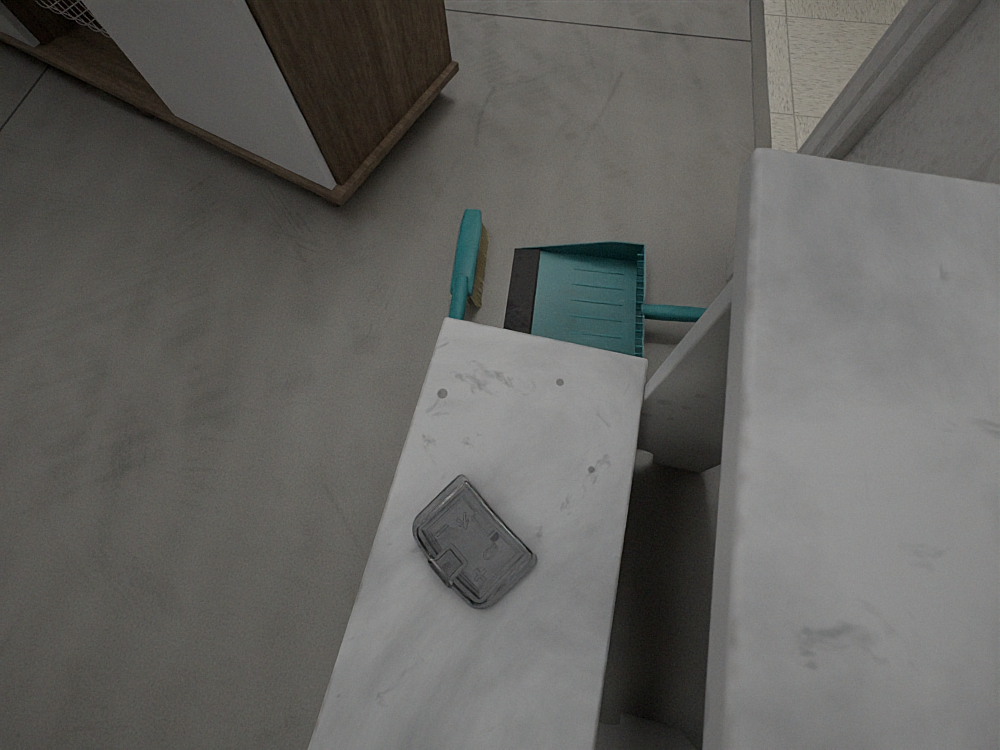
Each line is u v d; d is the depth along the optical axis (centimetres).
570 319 73.0
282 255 77.7
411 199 82.1
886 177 20.0
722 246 78.6
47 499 63.3
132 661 56.4
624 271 76.3
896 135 43.3
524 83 92.8
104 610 58.4
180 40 59.4
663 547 61.2
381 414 67.7
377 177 83.9
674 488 64.0
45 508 62.9
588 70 94.3
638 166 85.0
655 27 99.1
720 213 81.1
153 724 54.2
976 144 34.8
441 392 42.7
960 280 18.1
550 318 73.0
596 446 40.9
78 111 89.5
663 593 59.2
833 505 15.0
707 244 78.7
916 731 12.8
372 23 65.1
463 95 91.6
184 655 56.6
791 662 13.4
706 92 92.0
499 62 95.1
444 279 76.0
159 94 75.9
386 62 70.9
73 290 75.2
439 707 33.8
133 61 70.8
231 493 63.6
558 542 38.0
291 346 71.6
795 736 12.8
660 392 39.9
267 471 64.7
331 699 34.0
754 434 15.8
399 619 35.9
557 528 38.4
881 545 14.5
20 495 63.5
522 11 101.0
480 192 82.6
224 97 66.0
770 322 17.4
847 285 18.0
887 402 16.3
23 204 81.4
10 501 63.2
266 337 72.2
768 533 14.7
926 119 40.0
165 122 88.7
